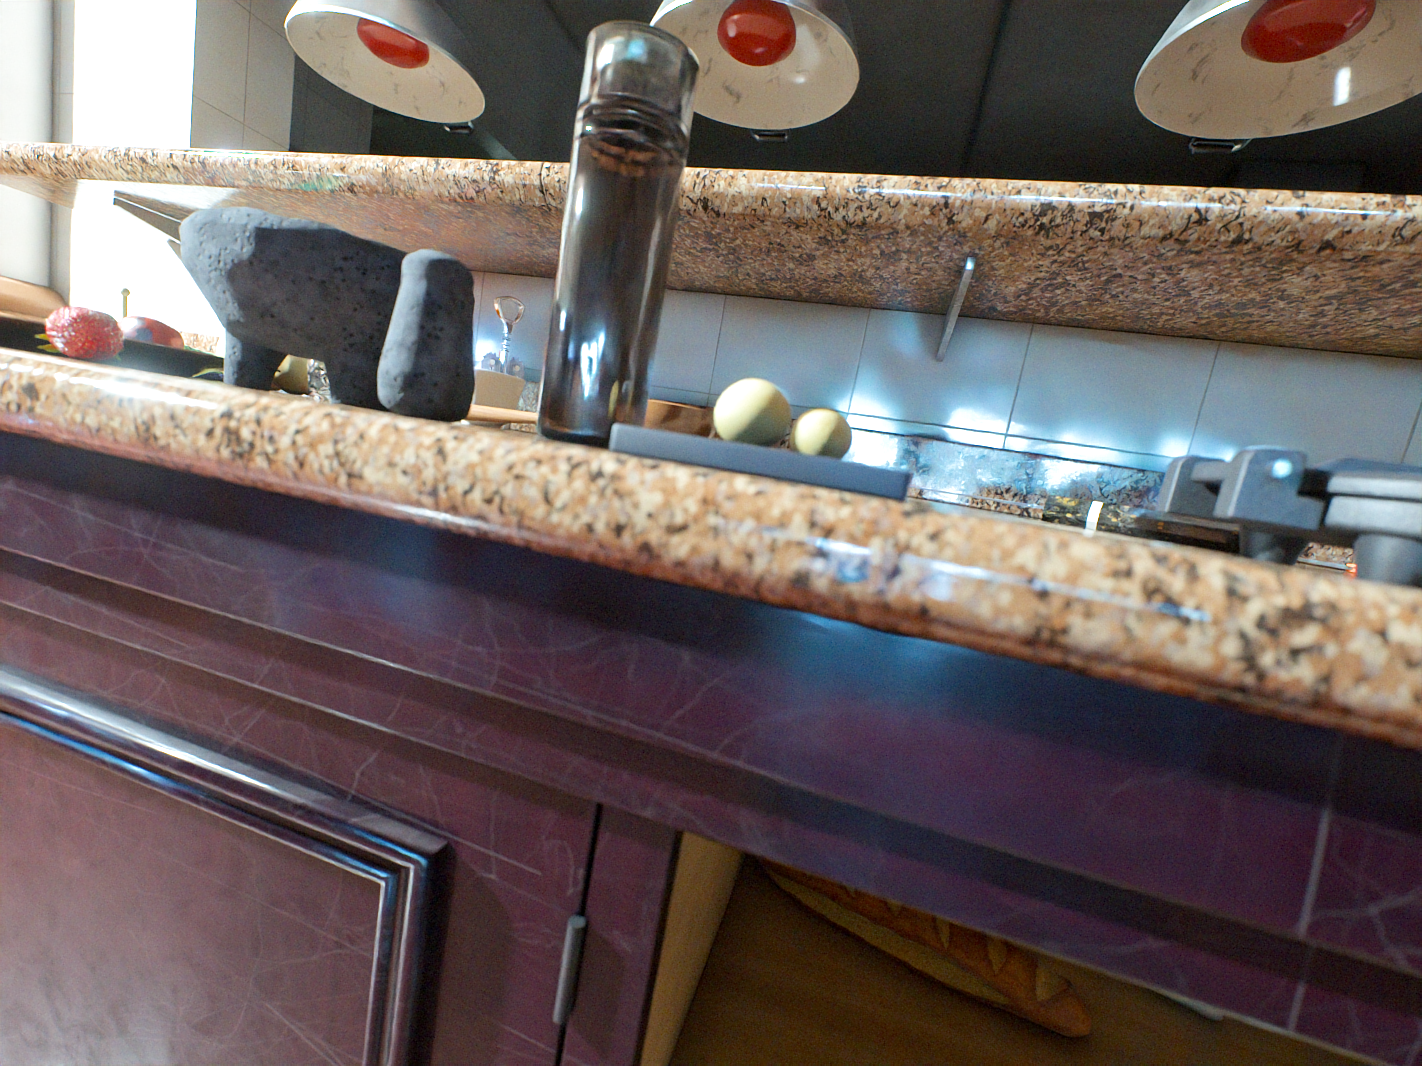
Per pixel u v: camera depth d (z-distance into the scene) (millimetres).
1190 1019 618
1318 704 200
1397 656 191
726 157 4030
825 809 286
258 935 416
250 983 423
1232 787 228
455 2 2369
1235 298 616
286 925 408
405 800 369
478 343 1035
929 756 258
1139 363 774
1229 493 312
